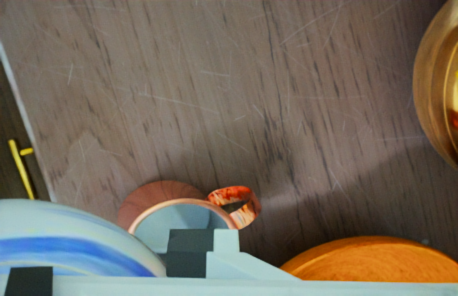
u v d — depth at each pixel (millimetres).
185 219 473
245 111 464
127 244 219
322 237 494
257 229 484
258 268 188
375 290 161
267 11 451
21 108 439
